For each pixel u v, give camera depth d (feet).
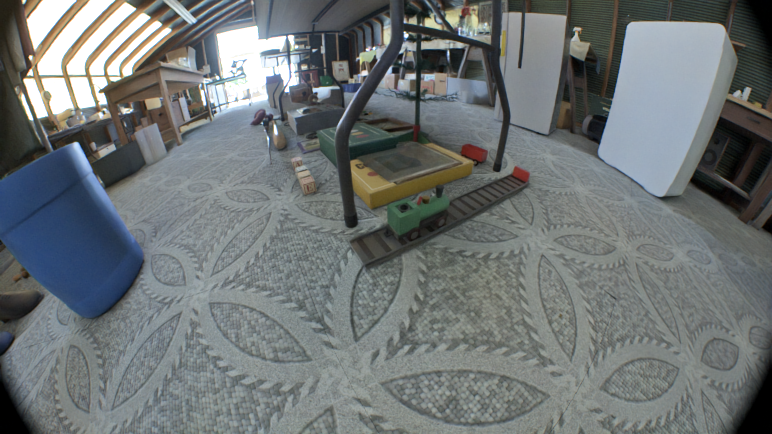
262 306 0.941
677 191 1.498
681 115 1.042
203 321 0.802
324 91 14.117
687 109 0.923
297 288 1.055
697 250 0.772
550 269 1.060
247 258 1.215
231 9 11.624
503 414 0.494
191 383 0.521
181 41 10.527
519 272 1.079
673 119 1.190
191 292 0.937
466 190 1.858
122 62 5.929
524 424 0.437
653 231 1.158
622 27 3.036
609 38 3.689
